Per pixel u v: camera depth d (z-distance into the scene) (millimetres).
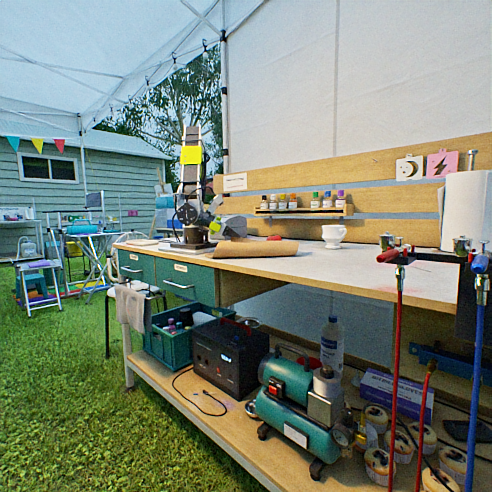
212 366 1093
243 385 1010
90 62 2761
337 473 725
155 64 2352
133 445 1036
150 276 1064
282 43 1512
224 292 808
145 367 1238
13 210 5402
